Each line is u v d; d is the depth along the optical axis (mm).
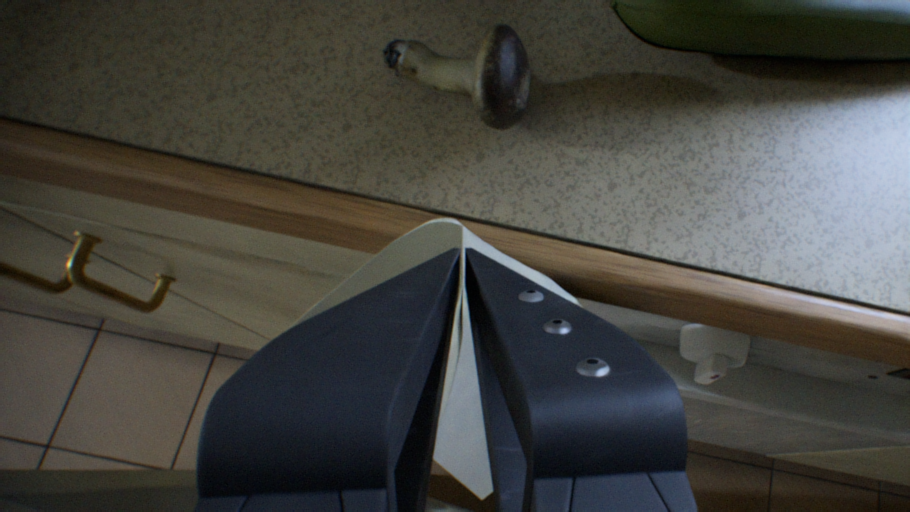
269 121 247
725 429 787
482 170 250
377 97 255
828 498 1116
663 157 259
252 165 242
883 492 1130
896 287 253
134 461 1027
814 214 259
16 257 586
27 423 1027
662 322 345
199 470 65
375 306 98
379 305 99
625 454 75
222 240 378
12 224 450
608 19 276
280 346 80
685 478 76
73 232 436
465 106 257
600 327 96
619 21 276
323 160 245
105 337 1076
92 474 394
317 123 249
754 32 247
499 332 93
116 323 1084
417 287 110
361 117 252
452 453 207
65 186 264
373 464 68
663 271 245
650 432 75
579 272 244
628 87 267
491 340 103
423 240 181
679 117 266
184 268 481
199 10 258
